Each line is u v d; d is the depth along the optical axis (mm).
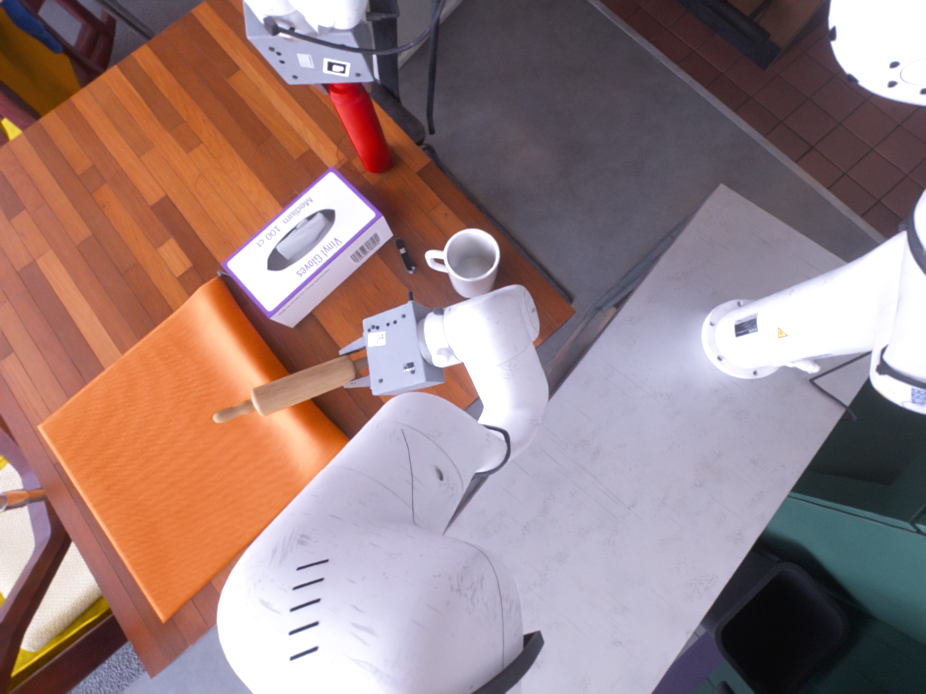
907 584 695
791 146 1440
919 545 597
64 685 550
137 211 680
